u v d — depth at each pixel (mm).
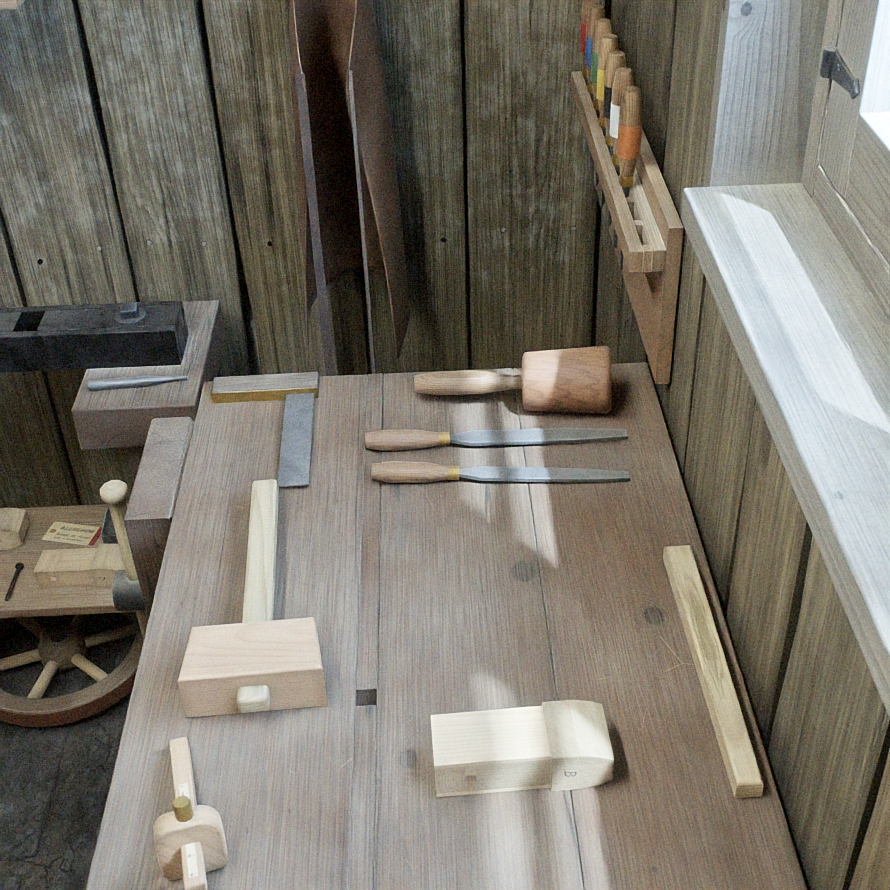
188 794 1141
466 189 2260
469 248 2273
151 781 1194
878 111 1153
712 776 1179
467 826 1142
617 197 1622
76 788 2254
